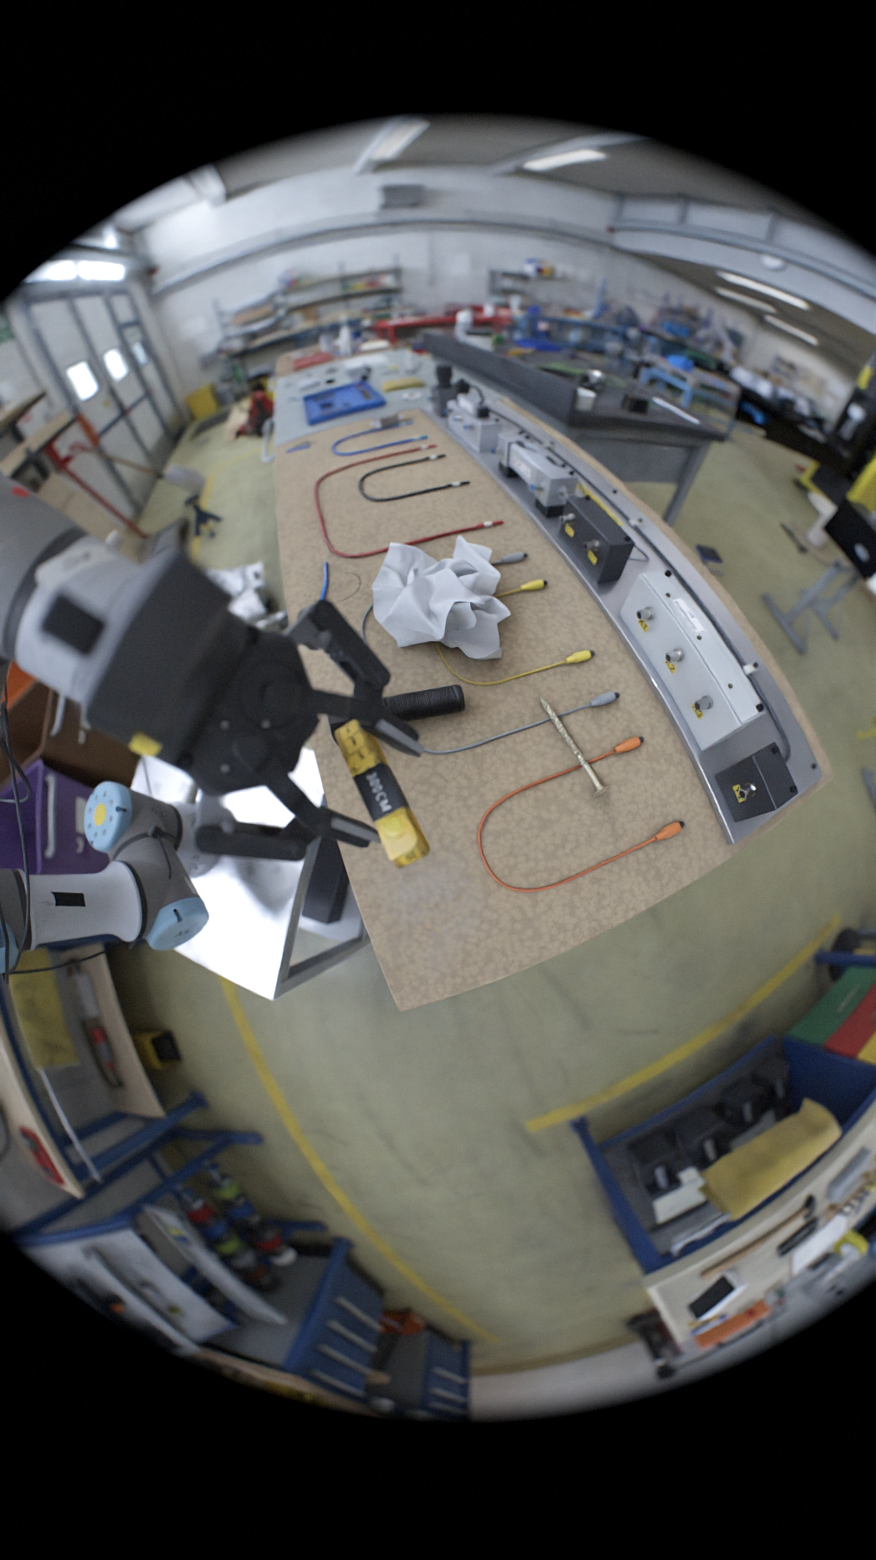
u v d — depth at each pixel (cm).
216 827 14.9
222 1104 86.6
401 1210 73.7
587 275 220.7
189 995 101.4
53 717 73.4
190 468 226.5
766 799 28.6
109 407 116.8
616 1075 95.0
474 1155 85.2
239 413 250.8
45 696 82.4
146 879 29.1
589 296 268.4
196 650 6.9
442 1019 103.5
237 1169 74.5
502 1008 104.7
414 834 20.2
